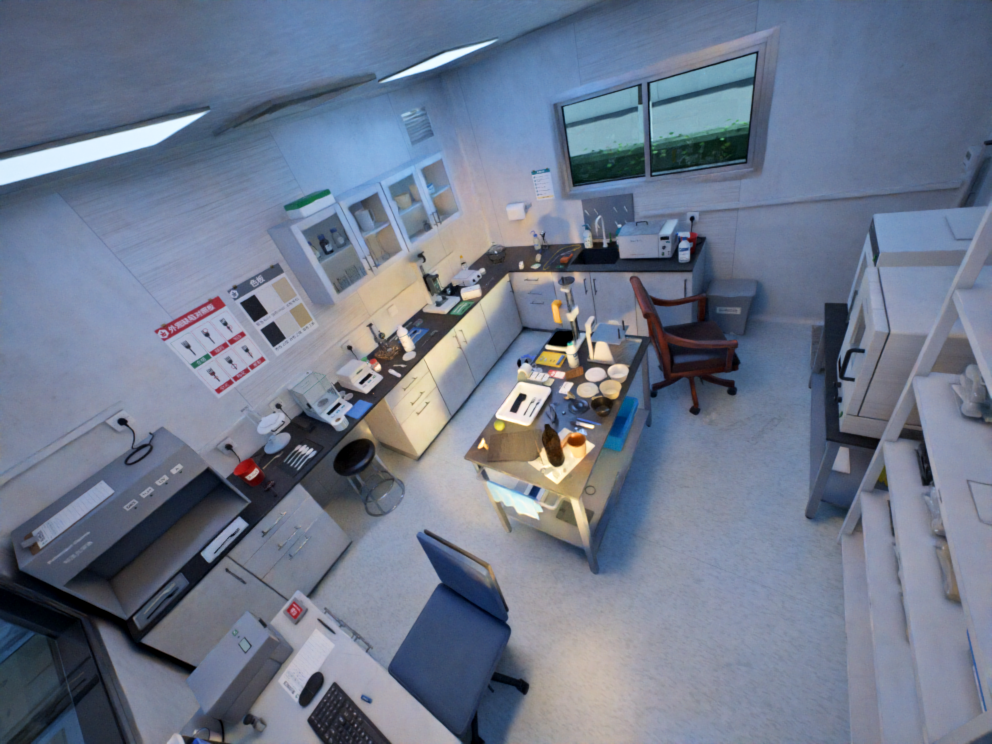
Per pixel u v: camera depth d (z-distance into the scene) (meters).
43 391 1.942
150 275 2.212
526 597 2.299
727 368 2.656
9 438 1.876
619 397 2.208
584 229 3.997
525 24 2.374
